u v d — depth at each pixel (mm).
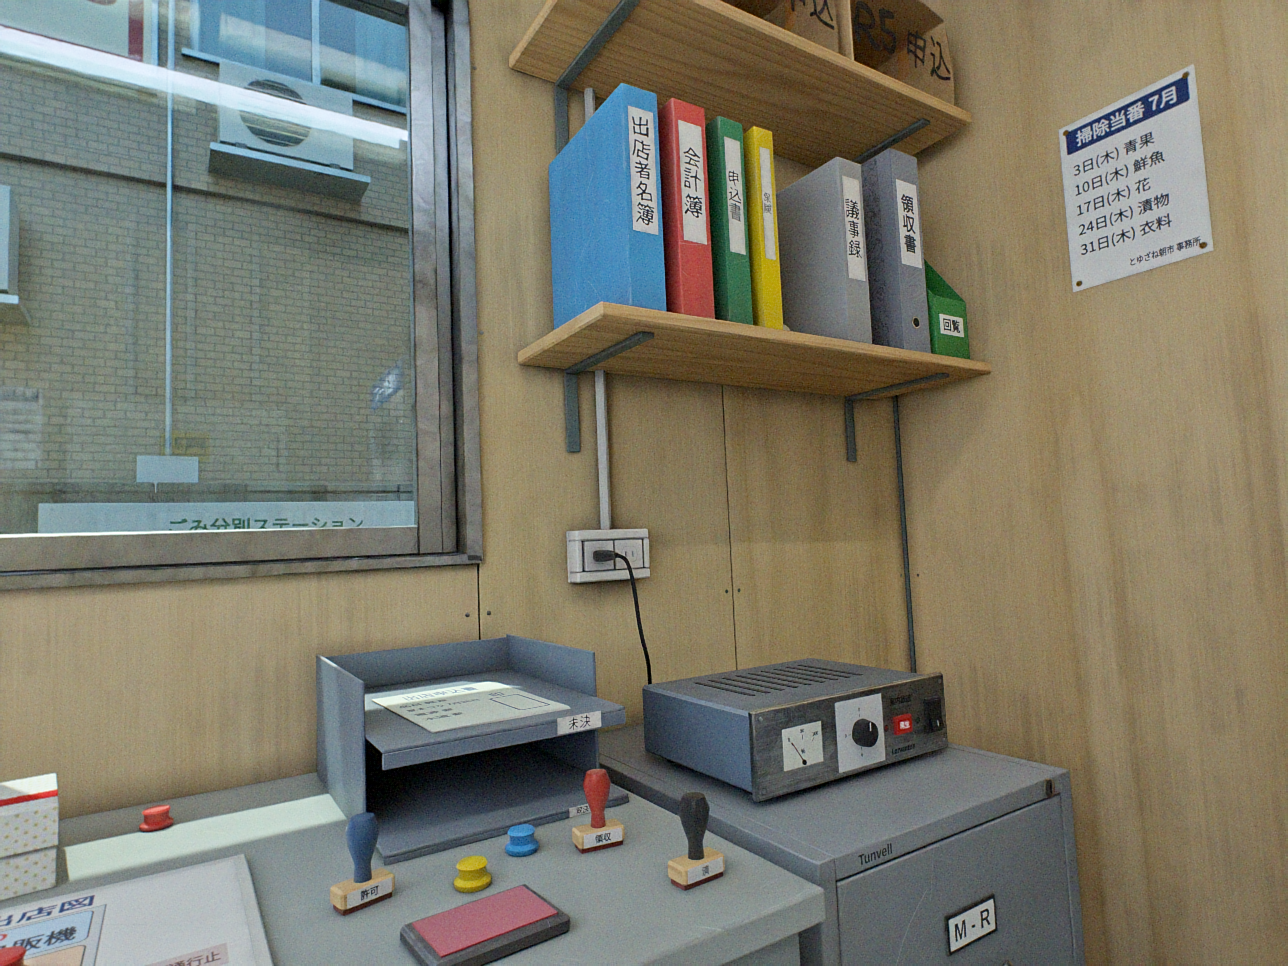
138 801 853
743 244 1077
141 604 871
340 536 992
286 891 612
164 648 879
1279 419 1062
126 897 600
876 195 1314
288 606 953
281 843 716
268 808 818
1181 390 1166
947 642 1515
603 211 1029
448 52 1153
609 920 542
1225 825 1114
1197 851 1144
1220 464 1122
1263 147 1080
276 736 933
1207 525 1136
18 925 560
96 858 699
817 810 796
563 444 1185
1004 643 1411
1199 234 1146
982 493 1451
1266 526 1074
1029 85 1376
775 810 801
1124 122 1237
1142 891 1209
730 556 1350
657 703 979
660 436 1287
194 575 891
